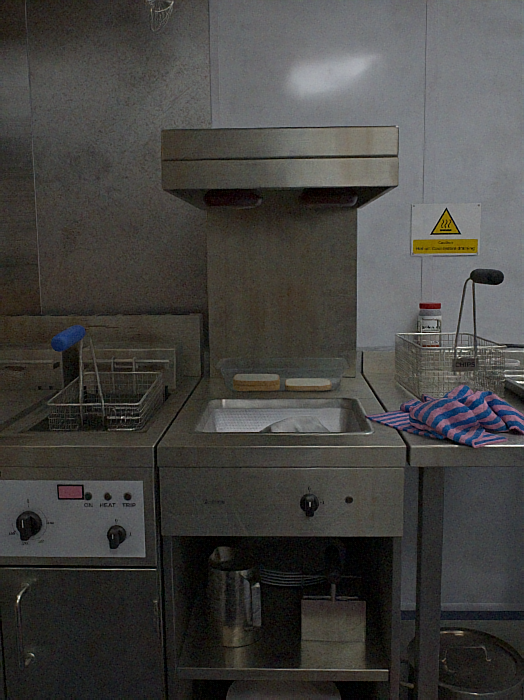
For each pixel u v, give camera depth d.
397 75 1.915
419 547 1.255
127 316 1.869
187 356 1.877
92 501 1.220
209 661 1.309
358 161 1.190
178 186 1.207
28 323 1.880
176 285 2.014
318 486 1.204
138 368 1.693
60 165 1.978
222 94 1.938
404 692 1.667
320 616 1.368
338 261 1.798
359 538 1.799
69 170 1.979
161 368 1.691
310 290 1.811
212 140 1.194
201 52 1.922
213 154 1.197
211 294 1.822
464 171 1.944
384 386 1.715
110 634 1.255
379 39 1.903
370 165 1.190
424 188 1.952
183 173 1.203
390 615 1.263
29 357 1.698
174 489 1.214
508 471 2.059
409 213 1.966
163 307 2.025
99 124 1.959
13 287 2.032
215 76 1.926
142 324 1.869
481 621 1.985
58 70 1.942
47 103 1.956
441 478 1.222
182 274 2.009
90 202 1.990
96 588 1.243
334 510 1.209
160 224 1.992
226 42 1.919
